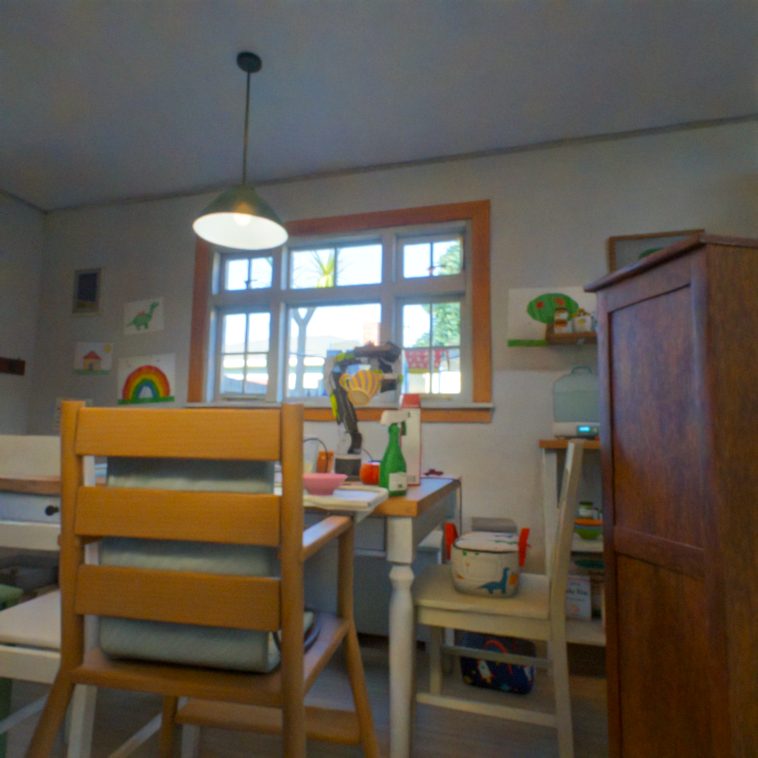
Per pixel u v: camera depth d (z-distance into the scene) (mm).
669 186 2471
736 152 2404
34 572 2913
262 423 710
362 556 2294
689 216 2433
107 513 751
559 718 1338
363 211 2913
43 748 729
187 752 1418
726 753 971
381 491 1182
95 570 758
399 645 1268
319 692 1833
